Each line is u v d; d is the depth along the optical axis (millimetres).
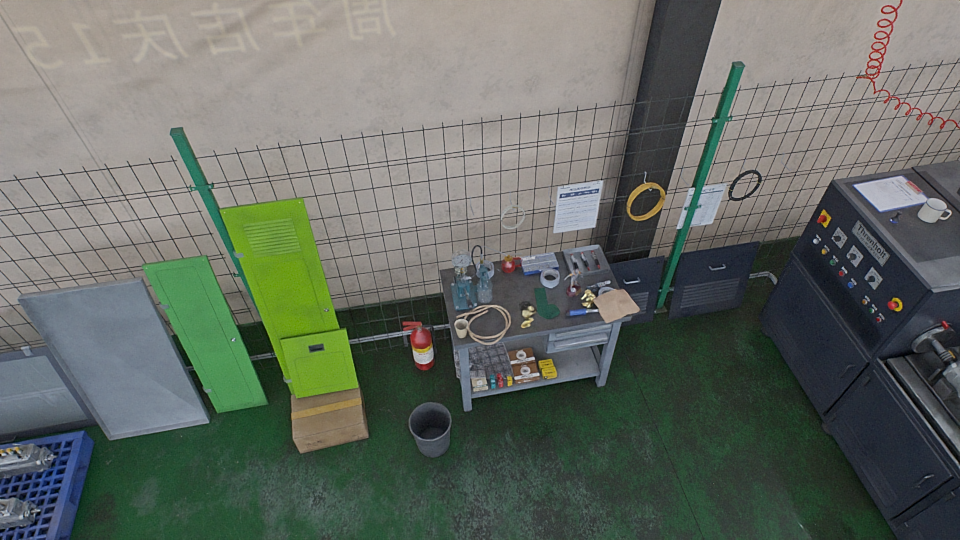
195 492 3492
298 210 2999
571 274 3282
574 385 3937
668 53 2882
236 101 3019
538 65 3210
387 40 2936
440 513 3395
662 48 2855
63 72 2744
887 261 2958
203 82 2909
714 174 4101
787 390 3896
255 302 3463
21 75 2715
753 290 4459
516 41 3079
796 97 3733
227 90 2962
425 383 3960
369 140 3350
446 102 3264
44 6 2522
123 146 3076
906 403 2979
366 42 2922
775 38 3382
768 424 3738
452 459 3607
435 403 3547
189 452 3657
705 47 2898
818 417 3766
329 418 3578
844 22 3393
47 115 2881
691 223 3717
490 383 3718
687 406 3827
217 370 3609
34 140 2962
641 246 3930
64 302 3160
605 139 3684
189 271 3154
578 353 3872
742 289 4241
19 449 3310
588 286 3412
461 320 3182
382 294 4350
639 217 3473
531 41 3096
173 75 2855
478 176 3700
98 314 3238
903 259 2867
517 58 3153
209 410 3845
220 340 3474
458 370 3814
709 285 4152
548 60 3199
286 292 3303
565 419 3775
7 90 2755
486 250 4215
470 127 3418
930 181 3233
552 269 3463
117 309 3243
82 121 2938
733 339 4167
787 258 4670
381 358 4094
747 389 3904
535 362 3806
